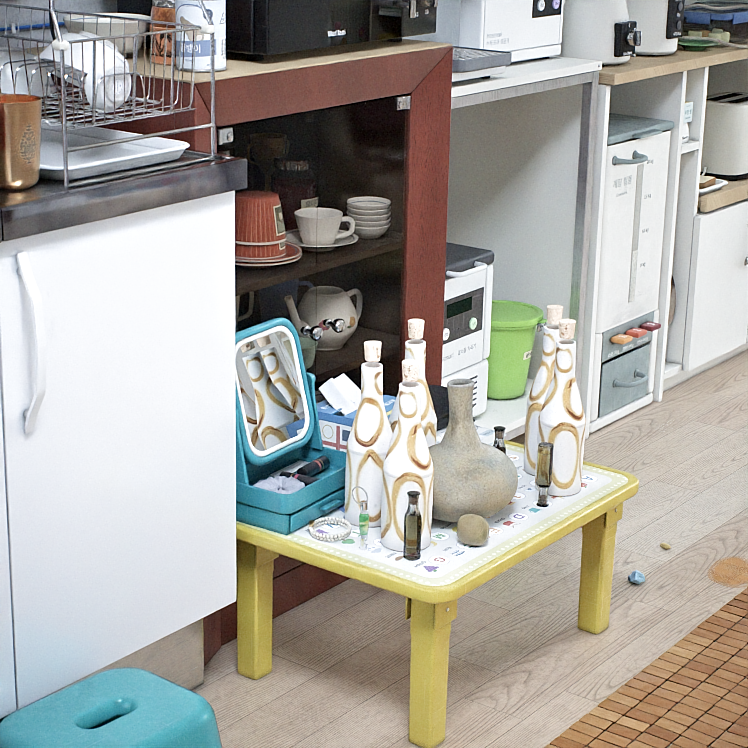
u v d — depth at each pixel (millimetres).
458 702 2652
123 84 2303
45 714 2228
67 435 2241
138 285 2292
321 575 3005
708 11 4121
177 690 2298
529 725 2588
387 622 2914
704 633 2888
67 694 2281
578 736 2548
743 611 2973
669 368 4109
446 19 3235
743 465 3682
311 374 2730
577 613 2964
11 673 2246
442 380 3382
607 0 3622
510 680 2724
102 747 2152
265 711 2611
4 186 2171
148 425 2364
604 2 3621
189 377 2413
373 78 2806
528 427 2823
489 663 2778
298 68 2628
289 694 2664
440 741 2527
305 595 2978
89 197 2166
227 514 2544
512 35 3389
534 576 3108
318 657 2786
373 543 2552
